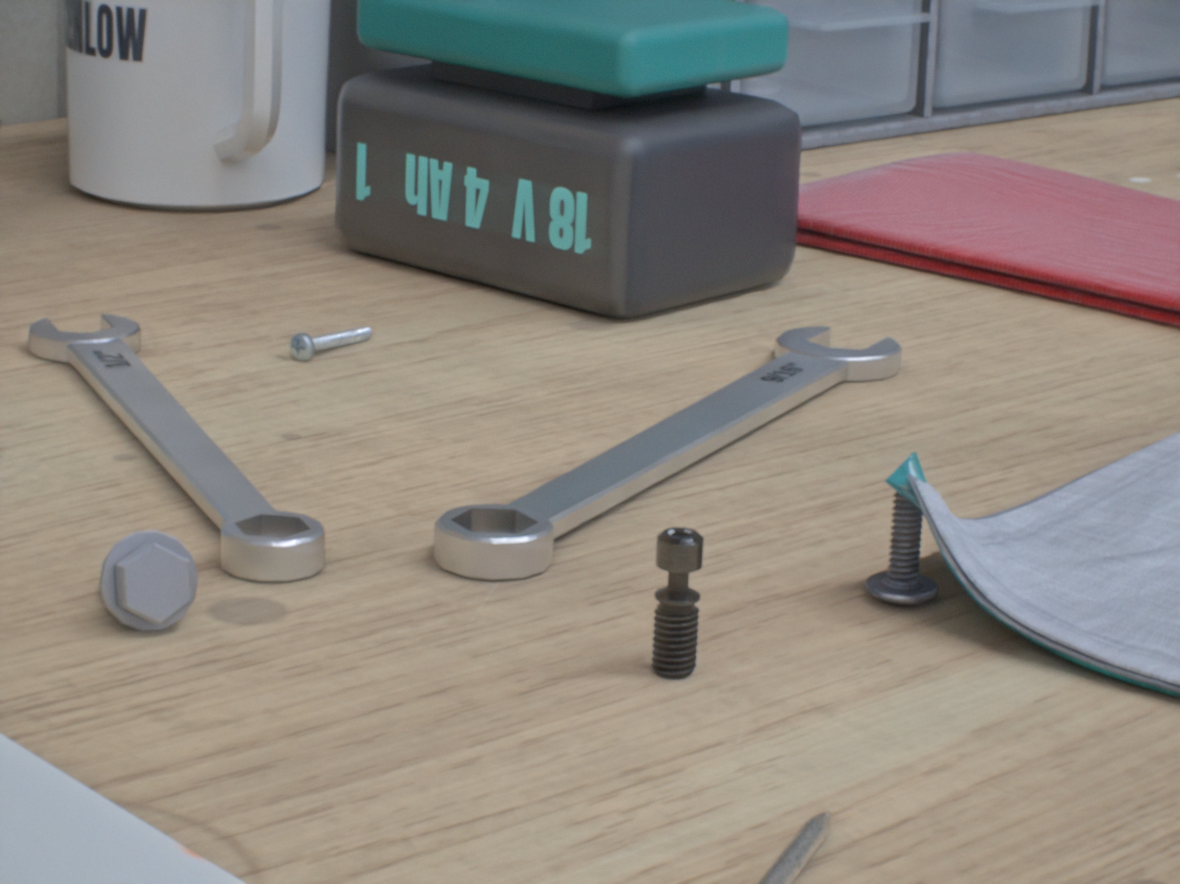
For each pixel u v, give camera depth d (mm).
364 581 542
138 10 814
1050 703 496
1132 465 618
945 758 471
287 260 782
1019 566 546
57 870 412
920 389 684
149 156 827
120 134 829
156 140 825
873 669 509
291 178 844
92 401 648
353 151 777
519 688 494
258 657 503
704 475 613
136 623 512
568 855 431
